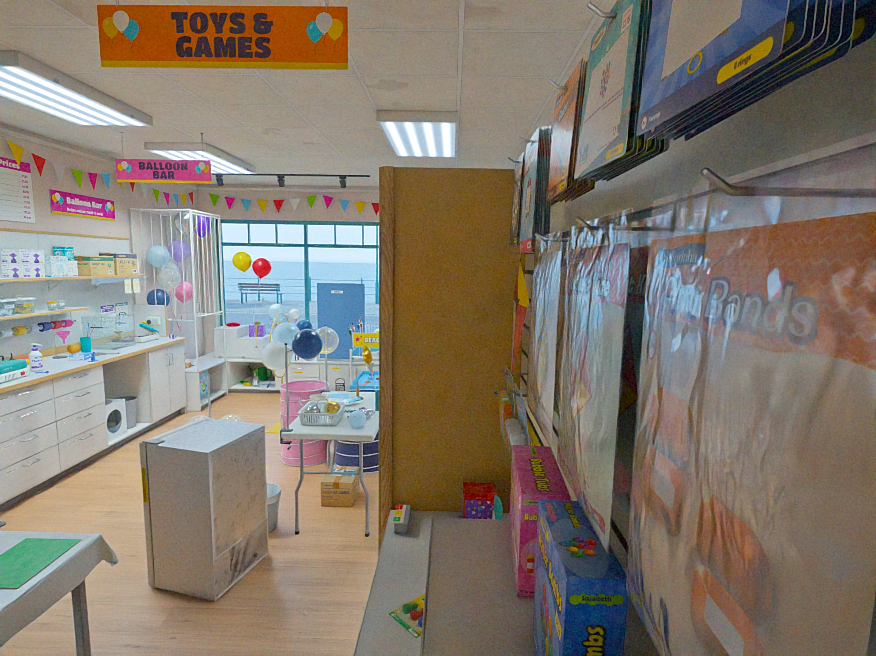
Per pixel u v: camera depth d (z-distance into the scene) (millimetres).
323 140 4640
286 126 4181
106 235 5496
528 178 999
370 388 5094
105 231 5479
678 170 619
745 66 250
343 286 6920
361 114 3803
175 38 1730
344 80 3098
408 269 1938
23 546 1907
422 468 2045
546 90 3208
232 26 1721
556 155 714
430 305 1955
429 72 2943
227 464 2755
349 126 4145
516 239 1129
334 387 6986
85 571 1911
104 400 4632
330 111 3742
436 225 1913
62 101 3376
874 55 332
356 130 4267
